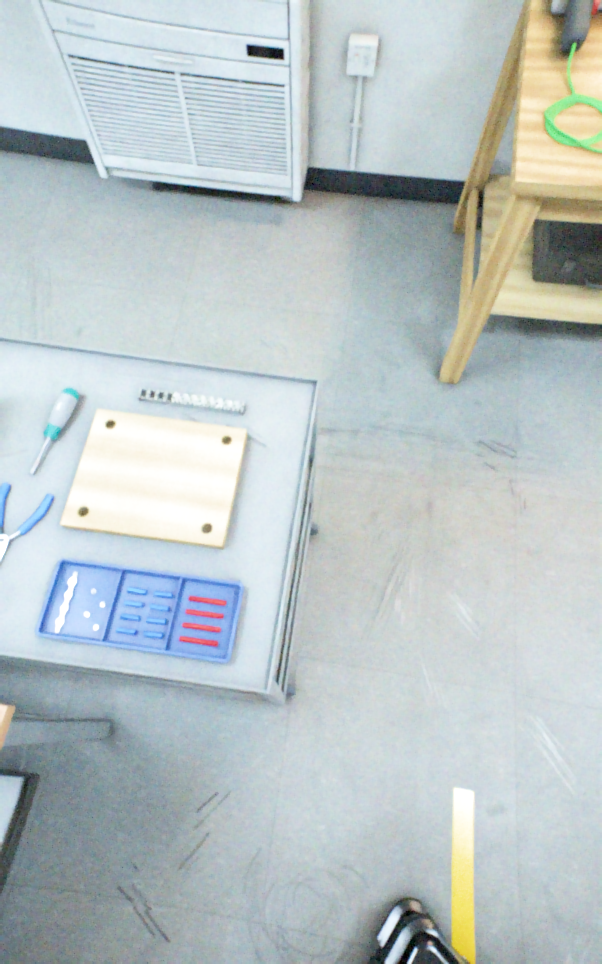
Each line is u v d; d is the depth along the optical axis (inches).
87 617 36.43
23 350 43.98
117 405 42.19
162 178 86.09
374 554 70.24
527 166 50.24
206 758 62.24
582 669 65.26
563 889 58.07
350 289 85.16
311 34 72.95
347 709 63.84
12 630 36.32
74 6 68.09
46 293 85.26
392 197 91.24
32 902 58.16
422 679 64.92
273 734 63.00
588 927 57.19
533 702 64.02
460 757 62.07
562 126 51.76
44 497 39.57
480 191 81.63
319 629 66.99
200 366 43.08
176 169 83.35
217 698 64.39
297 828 59.83
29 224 90.00
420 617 67.41
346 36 72.57
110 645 35.28
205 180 85.17
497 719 63.40
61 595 36.96
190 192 92.29
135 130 81.86
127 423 40.65
